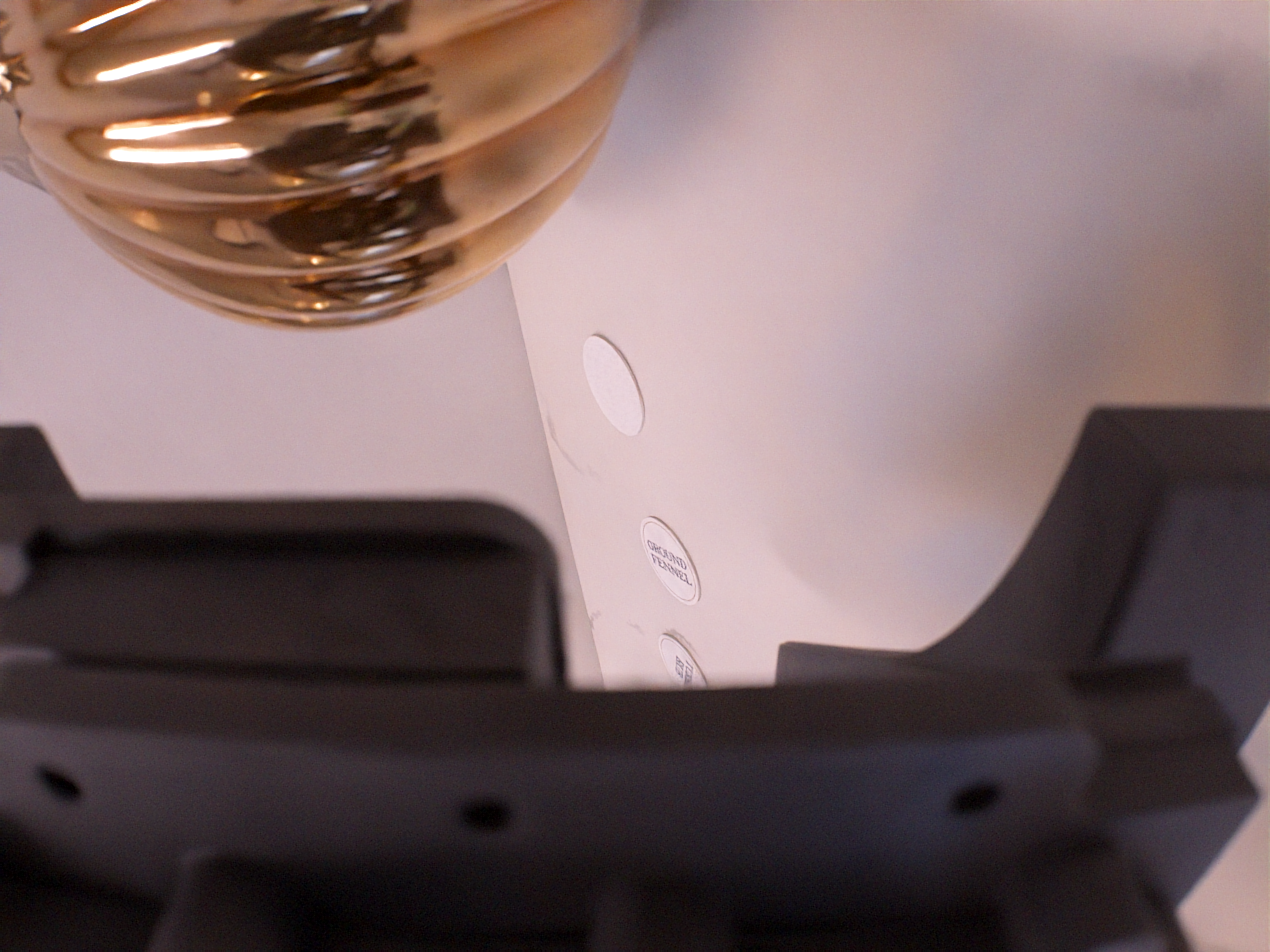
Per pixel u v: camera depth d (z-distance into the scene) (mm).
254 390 261
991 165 111
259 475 276
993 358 127
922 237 128
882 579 179
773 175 152
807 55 130
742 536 227
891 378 149
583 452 305
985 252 119
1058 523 59
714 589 259
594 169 207
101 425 235
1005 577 68
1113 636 53
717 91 154
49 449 55
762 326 177
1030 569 64
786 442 188
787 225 155
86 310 218
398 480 310
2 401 213
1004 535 141
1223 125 80
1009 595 67
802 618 218
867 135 128
